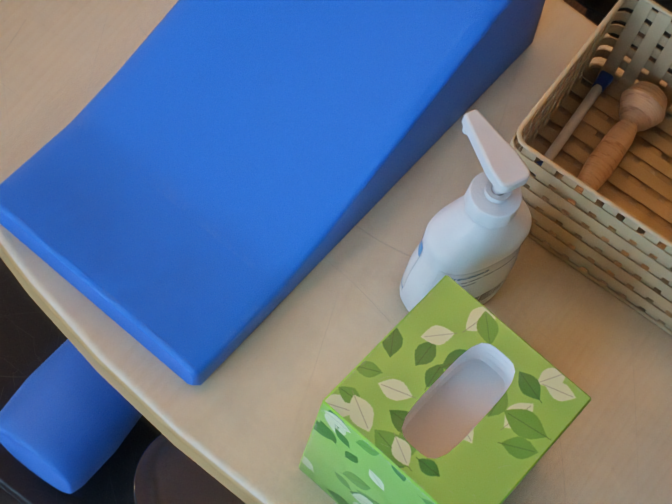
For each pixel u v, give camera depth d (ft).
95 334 3.095
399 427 2.657
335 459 2.826
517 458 2.663
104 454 3.466
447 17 3.153
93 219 3.112
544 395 2.724
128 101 3.212
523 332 3.237
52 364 3.489
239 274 3.104
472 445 2.662
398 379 2.697
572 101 3.507
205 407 3.059
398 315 3.213
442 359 2.727
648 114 3.407
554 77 3.545
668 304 3.192
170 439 3.084
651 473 3.135
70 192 3.132
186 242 3.119
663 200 3.437
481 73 3.338
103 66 3.381
